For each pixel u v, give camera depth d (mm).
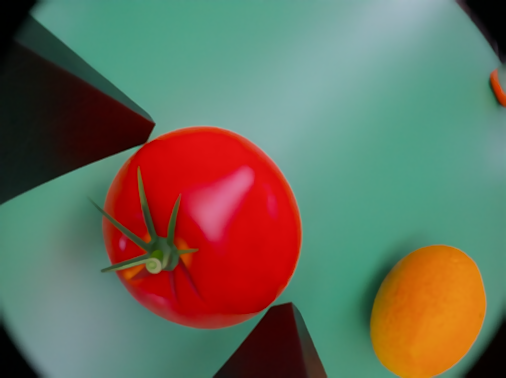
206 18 137
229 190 65
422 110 159
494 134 186
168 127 125
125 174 71
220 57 135
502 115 200
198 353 113
